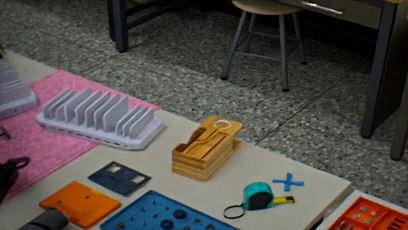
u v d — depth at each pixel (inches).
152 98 120.34
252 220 55.58
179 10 151.08
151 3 141.82
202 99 120.71
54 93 70.24
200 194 58.04
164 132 65.45
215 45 137.93
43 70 74.32
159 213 55.69
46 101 68.92
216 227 54.57
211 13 150.44
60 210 53.31
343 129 114.58
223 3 149.43
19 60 75.94
